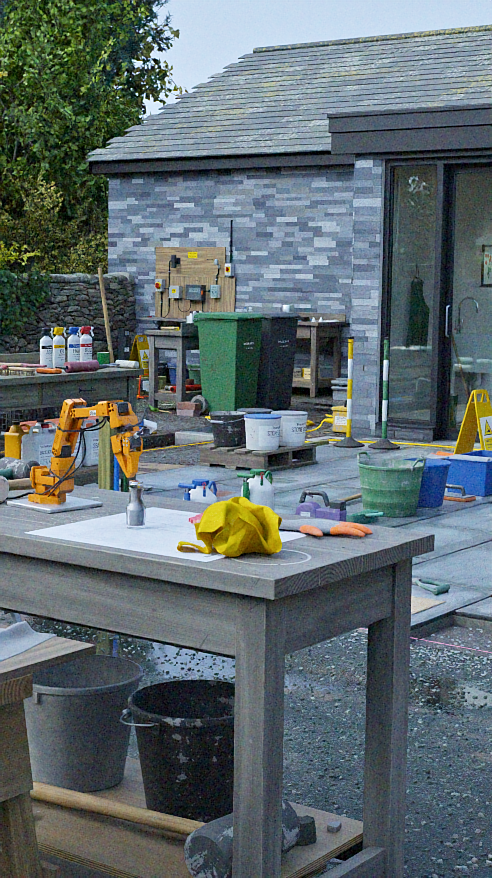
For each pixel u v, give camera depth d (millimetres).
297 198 17464
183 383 14748
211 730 3144
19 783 2746
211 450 10471
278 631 2741
